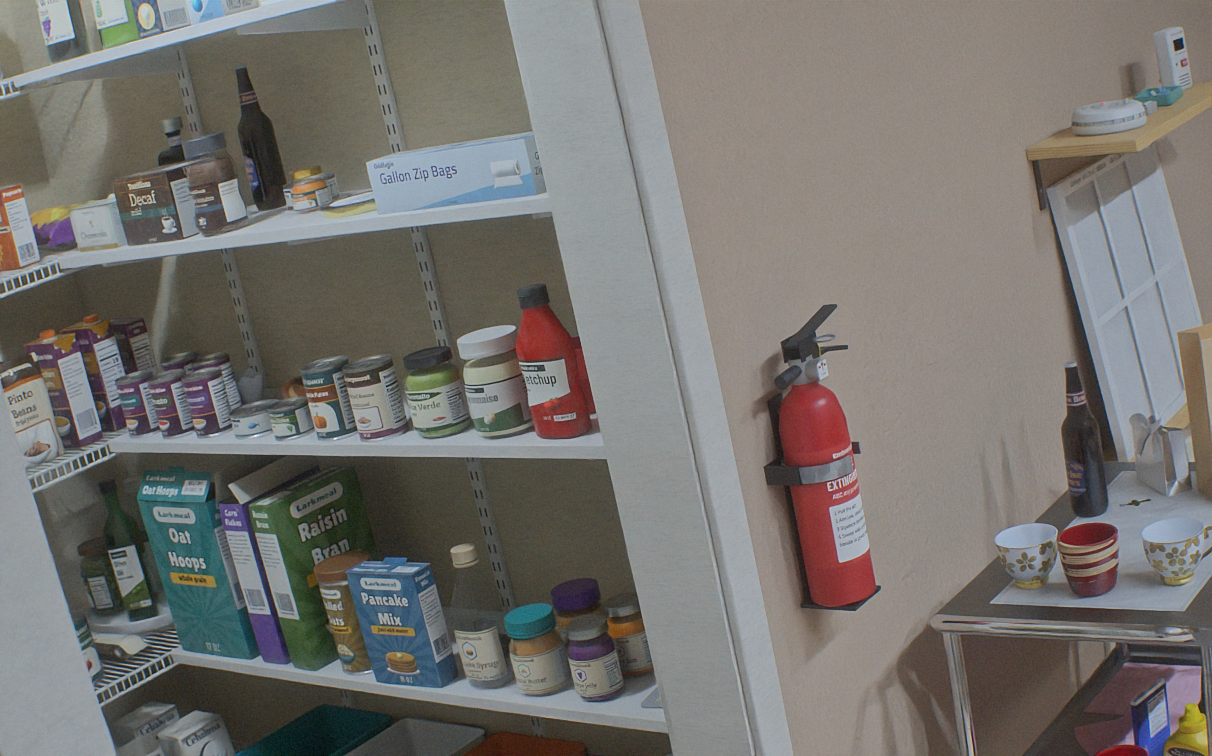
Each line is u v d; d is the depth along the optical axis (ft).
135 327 10.180
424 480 9.800
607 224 6.783
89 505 11.318
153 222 9.038
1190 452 11.122
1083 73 9.984
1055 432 9.528
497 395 7.970
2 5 10.792
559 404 7.745
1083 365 9.845
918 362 8.320
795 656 7.461
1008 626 7.430
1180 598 7.423
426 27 8.735
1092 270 9.701
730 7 7.173
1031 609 7.723
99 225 9.378
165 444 9.512
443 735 10.303
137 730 10.708
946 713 8.519
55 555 11.097
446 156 7.669
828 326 7.697
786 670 7.406
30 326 10.983
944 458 8.509
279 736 10.681
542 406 7.799
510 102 8.563
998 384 8.981
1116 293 9.930
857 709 7.856
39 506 11.011
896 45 8.239
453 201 7.728
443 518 9.806
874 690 7.973
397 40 8.880
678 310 6.771
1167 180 11.011
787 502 7.414
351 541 9.578
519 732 10.005
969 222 8.766
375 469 10.022
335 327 9.846
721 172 7.095
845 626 7.777
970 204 8.781
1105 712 9.004
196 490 9.616
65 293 11.198
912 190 8.313
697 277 6.872
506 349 7.964
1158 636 6.989
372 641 8.966
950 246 8.599
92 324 10.005
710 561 7.011
